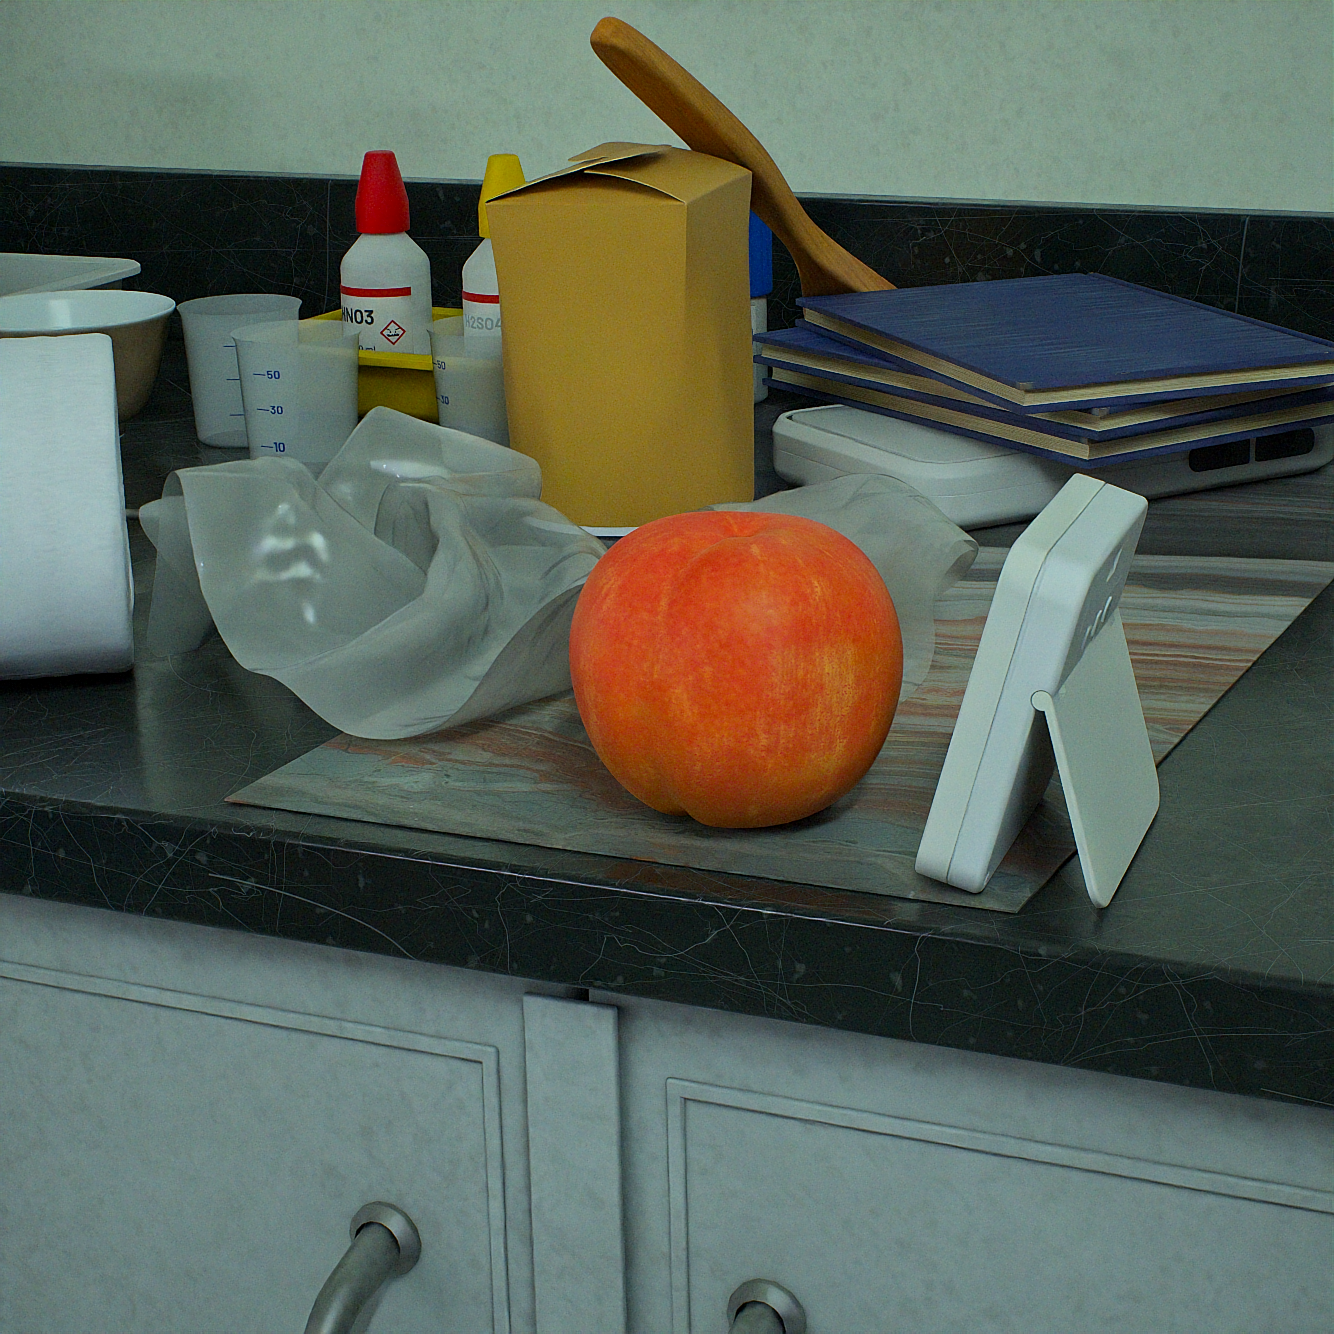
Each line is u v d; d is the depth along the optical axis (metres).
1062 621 0.663
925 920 0.682
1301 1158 0.668
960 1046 0.683
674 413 1.018
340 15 1.364
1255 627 0.904
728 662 0.705
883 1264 0.723
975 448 1.033
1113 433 0.993
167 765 0.804
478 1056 0.757
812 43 1.270
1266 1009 0.648
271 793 0.777
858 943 0.687
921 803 0.757
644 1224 0.751
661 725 0.714
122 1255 0.830
